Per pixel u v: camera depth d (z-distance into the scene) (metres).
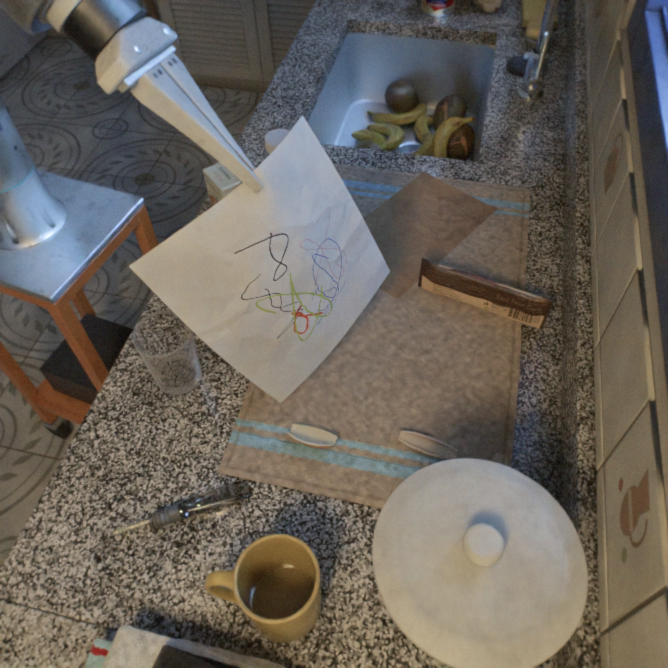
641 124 0.757
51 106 2.851
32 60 3.120
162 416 0.790
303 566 0.640
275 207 0.550
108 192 1.258
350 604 0.643
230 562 0.673
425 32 1.423
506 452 0.741
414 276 0.920
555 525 0.496
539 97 1.210
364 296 0.750
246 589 0.614
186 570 0.669
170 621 0.637
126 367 0.839
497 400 0.786
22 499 1.658
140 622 0.637
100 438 0.772
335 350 0.842
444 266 0.854
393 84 1.486
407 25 1.421
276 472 0.733
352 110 1.561
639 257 0.638
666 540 0.457
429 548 0.486
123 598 0.653
